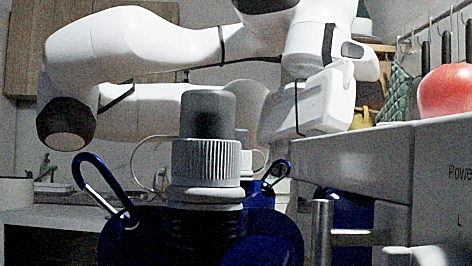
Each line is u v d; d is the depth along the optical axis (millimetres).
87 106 880
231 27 889
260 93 957
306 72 757
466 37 911
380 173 315
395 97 1251
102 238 237
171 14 3145
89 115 894
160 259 237
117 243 237
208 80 3470
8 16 3070
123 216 242
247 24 786
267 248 247
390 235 292
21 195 2395
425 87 476
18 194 2383
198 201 229
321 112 636
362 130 355
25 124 3353
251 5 750
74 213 2090
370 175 333
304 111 680
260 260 244
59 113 865
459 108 453
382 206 308
